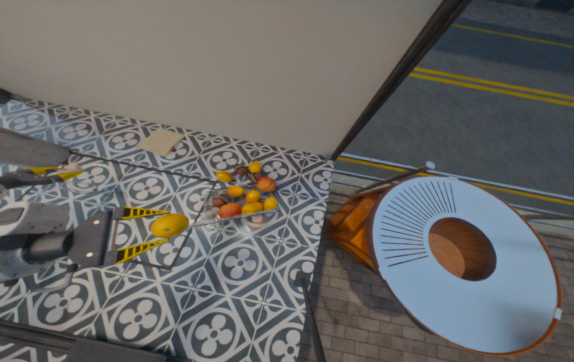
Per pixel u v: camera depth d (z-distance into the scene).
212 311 0.504
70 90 0.639
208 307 0.507
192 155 0.729
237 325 0.494
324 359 0.238
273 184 0.598
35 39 0.416
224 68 0.390
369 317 1.220
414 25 0.245
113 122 0.774
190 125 0.739
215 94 0.492
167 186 0.661
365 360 1.117
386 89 0.336
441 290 0.529
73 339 0.448
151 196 0.639
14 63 0.535
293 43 0.304
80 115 0.777
